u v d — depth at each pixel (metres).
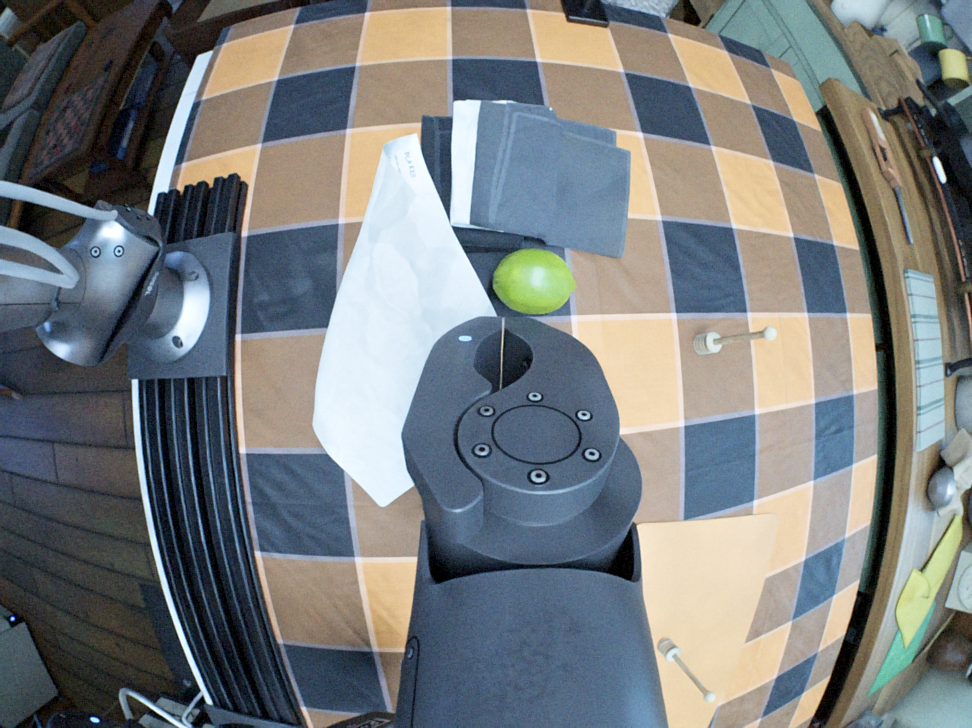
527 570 0.076
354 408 0.311
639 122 0.386
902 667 0.341
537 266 0.301
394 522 0.330
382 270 0.287
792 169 0.409
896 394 0.409
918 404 0.367
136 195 1.125
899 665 0.340
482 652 0.061
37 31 0.619
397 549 0.328
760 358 0.376
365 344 0.300
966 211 0.320
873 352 0.401
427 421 0.106
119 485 1.034
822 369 0.386
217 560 0.297
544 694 0.052
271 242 0.339
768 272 0.387
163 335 0.265
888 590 0.353
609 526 0.091
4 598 0.790
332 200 0.348
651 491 0.353
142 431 0.283
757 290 0.383
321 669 0.307
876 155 0.406
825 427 0.380
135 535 1.024
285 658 0.304
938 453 0.375
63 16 0.681
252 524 0.316
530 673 0.056
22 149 0.726
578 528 0.091
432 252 0.264
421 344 0.282
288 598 0.312
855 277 0.407
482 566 0.087
